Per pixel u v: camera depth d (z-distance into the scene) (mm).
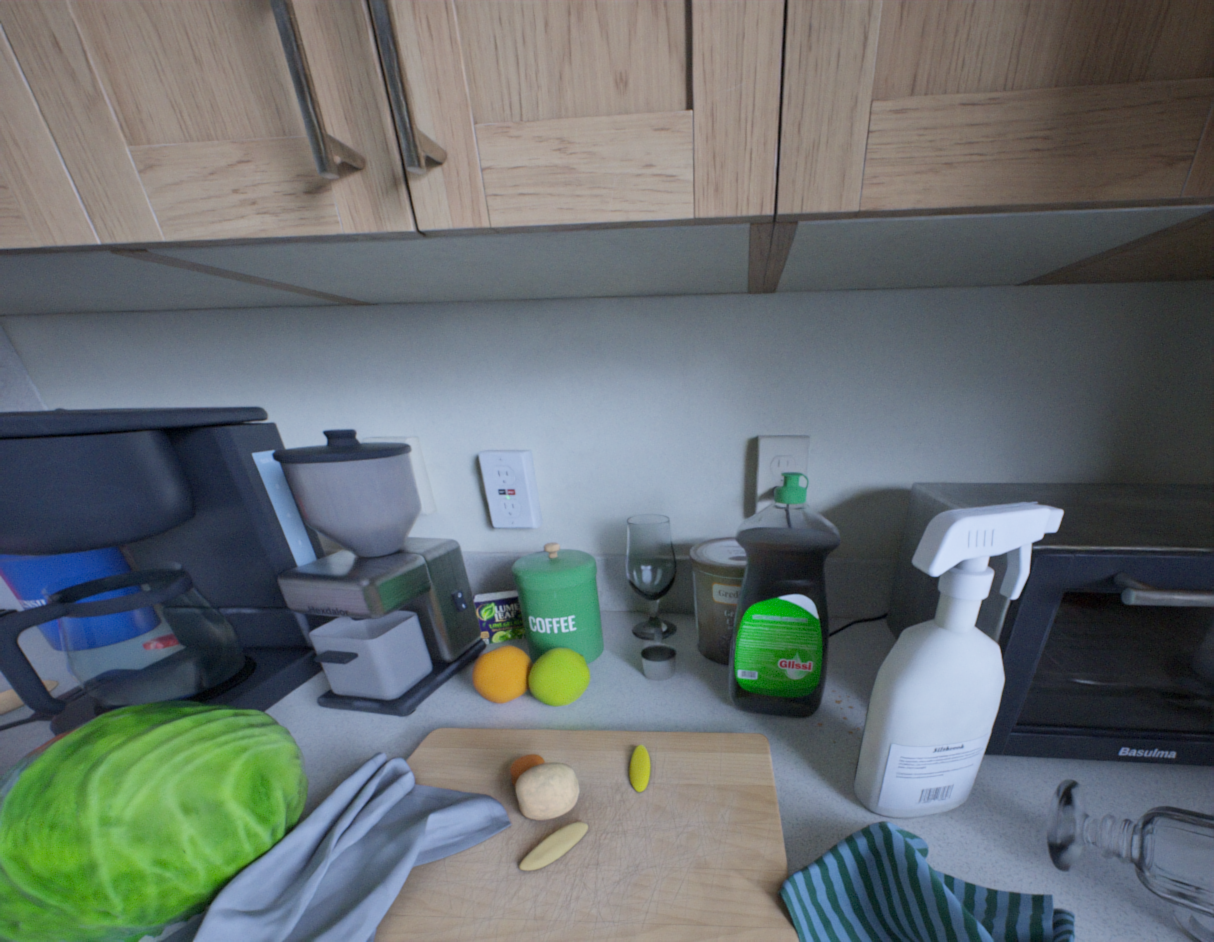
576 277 512
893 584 694
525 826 390
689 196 339
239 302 627
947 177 322
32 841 267
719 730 530
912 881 310
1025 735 443
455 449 739
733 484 724
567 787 381
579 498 756
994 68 302
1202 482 664
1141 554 364
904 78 308
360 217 362
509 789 426
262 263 442
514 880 347
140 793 290
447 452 742
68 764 289
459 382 695
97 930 290
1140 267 499
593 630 651
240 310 679
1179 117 300
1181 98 296
